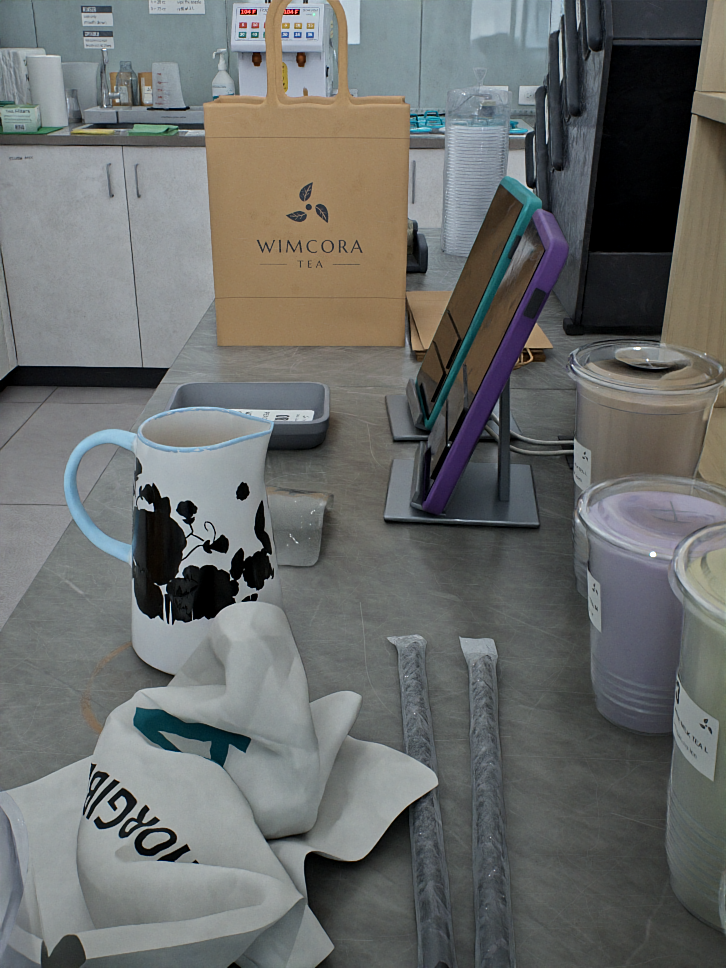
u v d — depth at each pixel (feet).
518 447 2.935
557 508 2.570
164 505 1.774
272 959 1.236
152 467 1.767
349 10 12.685
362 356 3.719
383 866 1.482
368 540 2.407
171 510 1.773
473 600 2.161
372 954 1.342
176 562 1.803
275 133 3.518
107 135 10.642
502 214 2.852
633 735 1.756
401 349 3.800
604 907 1.415
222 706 1.435
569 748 1.724
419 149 10.646
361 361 3.664
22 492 9.445
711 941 1.364
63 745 1.725
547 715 1.805
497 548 2.374
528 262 2.287
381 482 2.709
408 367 3.604
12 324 11.617
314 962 1.297
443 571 2.274
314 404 3.168
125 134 10.741
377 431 3.044
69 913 1.381
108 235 11.140
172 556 1.801
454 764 1.685
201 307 11.460
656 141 4.006
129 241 11.161
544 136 4.729
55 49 12.988
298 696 1.475
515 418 3.148
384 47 12.857
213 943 1.091
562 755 1.707
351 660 1.957
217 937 1.090
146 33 12.873
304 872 1.471
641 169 4.203
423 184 10.799
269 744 1.439
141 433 1.800
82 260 11.269
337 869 1.476
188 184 10.876
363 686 1.881
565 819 1.571
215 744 1.537
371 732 1.760
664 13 3.490
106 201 10.981
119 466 2.797
